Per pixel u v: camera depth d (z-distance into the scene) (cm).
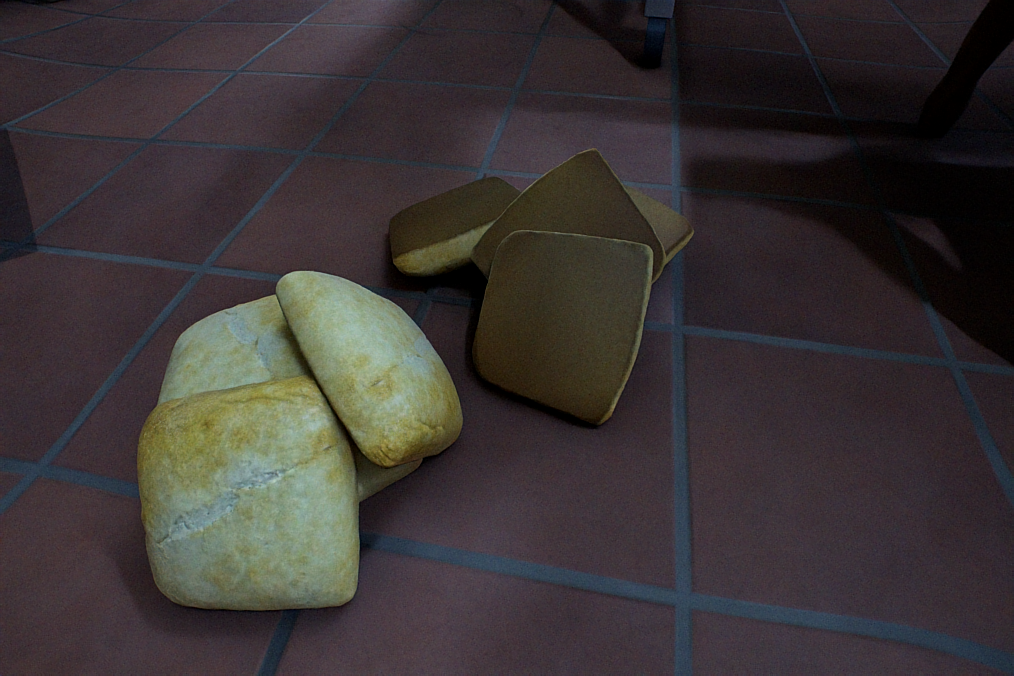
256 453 26.4
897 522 32.1
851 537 31.6
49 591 29.7
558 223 39.4
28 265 49.0
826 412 37.6
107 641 27.9
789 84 74.0
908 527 31.9
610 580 30.2
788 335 42.5
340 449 28.2
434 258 42.3
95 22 94.7
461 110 68.8
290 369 30.8
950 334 42.5
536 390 36.5
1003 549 31.0
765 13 94.5
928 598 29.2
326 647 27.9
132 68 80.5
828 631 28.1
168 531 26.3
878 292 45.8
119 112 70.3
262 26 91.4
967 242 50.5
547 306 36.5
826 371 40.1
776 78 75.2
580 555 31.1
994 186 57.0
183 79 77.0
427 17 92.5
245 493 26.2
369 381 27.5
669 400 38.4
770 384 39.3
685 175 58.2
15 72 78.4
